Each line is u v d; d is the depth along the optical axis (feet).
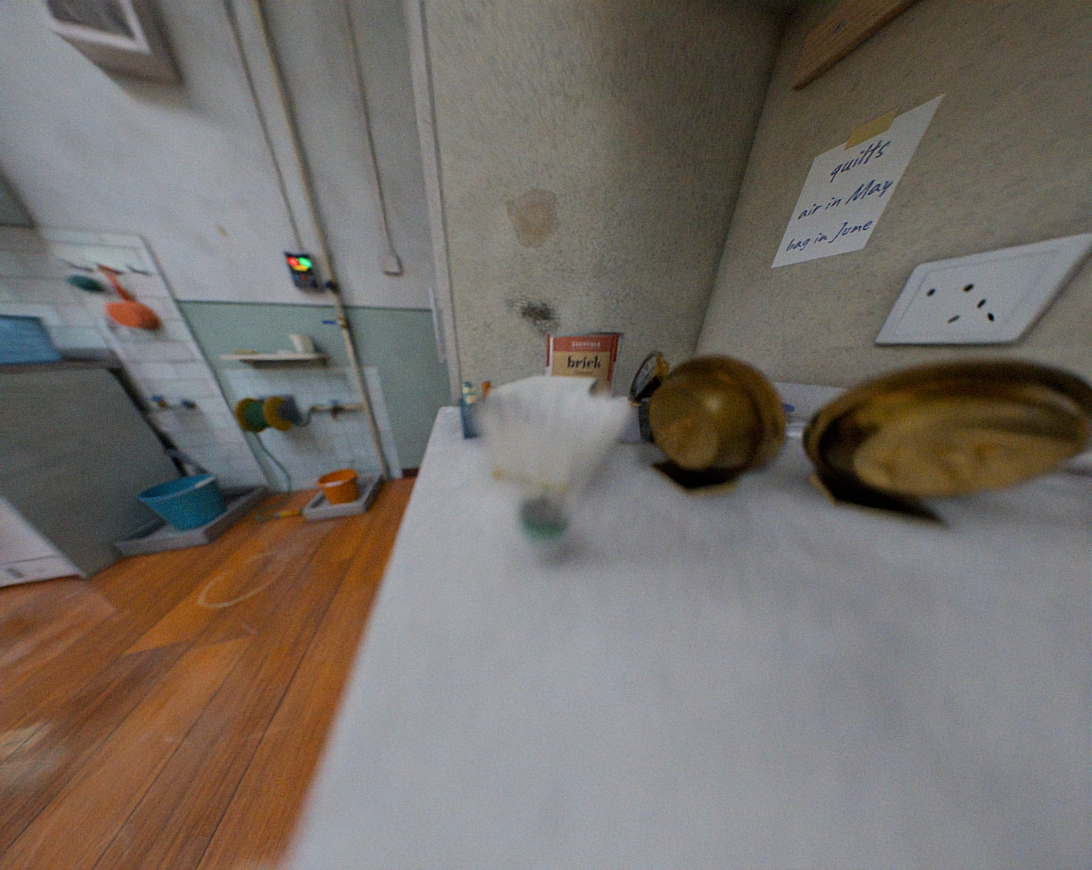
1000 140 0.715
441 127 0.974
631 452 0.789
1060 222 0.655
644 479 0.627
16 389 2.960
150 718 2.086
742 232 1.365
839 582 0.352
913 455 0.426
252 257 3.837
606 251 1.309
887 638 0.284
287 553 3.760
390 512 4.694
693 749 0.206
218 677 2.345
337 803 0.182
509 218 1.145
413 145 3.805
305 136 3.498
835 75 0.997
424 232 4.247
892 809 0.179
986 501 0.535
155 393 4.149
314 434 5.062
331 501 4.632
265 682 2.309
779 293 1.235
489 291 1.242
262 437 4.842
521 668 0.258
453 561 0.387
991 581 0.353
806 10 1.056
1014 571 0.368
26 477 2.969
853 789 0.187
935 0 0.787
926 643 0.279
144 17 2.742
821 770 0.195
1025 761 0.199
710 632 0.290
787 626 0.296
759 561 0.386
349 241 4.049
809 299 1.133
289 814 1.655
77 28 2.592
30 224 3.176
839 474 0.552
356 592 3.158
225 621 2.825
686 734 0.214
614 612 0.312
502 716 0.224
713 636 0.286
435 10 0.859
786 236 1.187
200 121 3.225
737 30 1.088
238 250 3.769
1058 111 0.645
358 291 4.334
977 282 0.755
